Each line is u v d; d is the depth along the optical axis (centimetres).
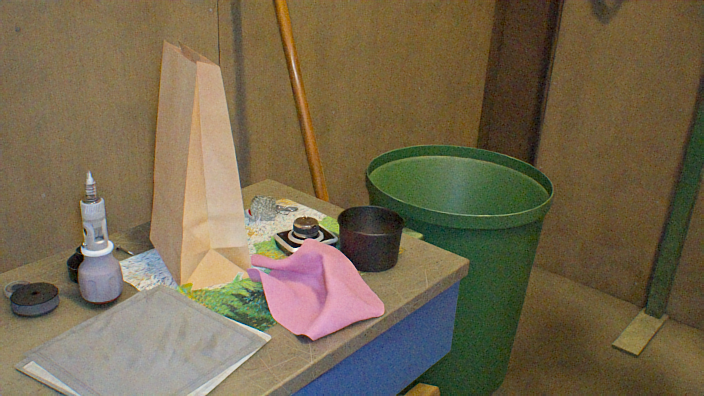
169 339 72.9
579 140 229.4
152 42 134.8
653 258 224.4
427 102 219.8
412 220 160.7
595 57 218.1
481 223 155.4
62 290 81.4
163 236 87.4
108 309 78.3
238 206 81.7
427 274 89.4
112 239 93.7
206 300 80.9
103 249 76.6
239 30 150.9
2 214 121.8
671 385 194.5
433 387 171.4
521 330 215.8
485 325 171.2
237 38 151.2
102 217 75.4
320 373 73.0
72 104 125.8
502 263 163.6
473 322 169.6
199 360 70.0
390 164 191.9
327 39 174.0
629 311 229.4
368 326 78.1
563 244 244.4
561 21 221.9
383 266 88.9
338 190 197.0
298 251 84.6
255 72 158.4
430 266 91.4
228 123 76.8
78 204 133.0
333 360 74.3
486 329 172.0
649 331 216.9
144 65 135.0
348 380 80.1
